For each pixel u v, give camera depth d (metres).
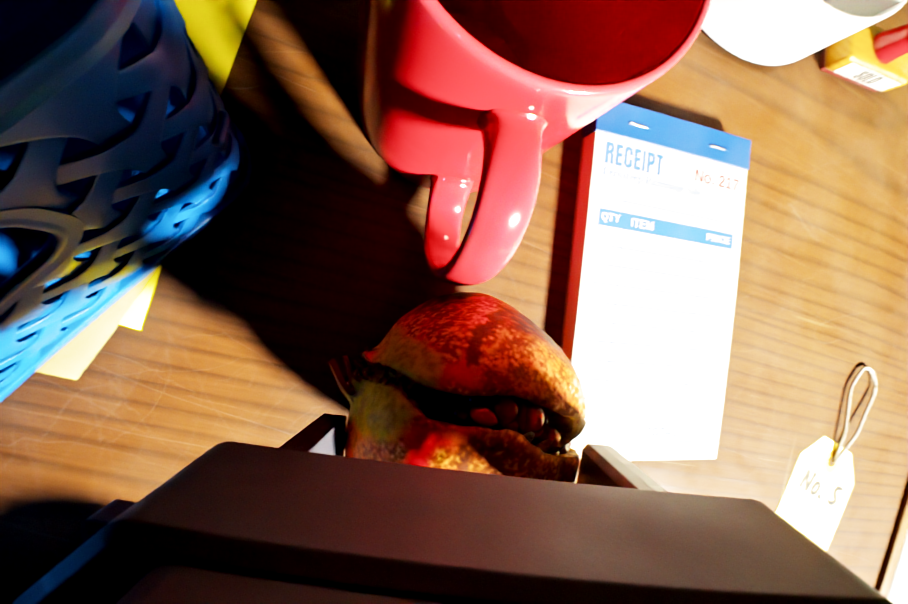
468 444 0.096
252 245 0.157
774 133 0.221
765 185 0.220
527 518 0.053
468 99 0.092
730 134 0.198
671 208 0.191
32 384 0.139
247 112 0.155
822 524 0.238
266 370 0.159
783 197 0.223
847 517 0.245
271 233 0.158
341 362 0.166
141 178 0.090
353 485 0.057
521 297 0.185
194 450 0.153
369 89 0.129
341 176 0.164
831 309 0.235
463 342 0.107
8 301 0.087
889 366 0.251
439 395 0.108
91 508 0.145
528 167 0.093
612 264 0.183
